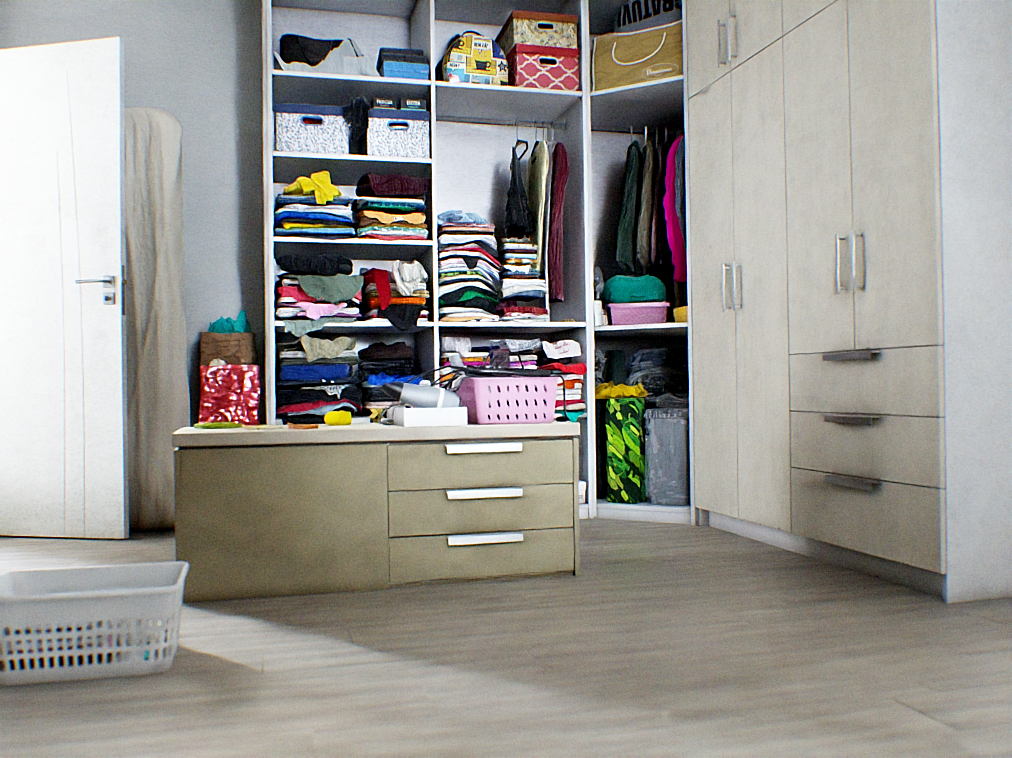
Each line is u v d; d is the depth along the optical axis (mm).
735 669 1963
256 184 4357
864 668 1950
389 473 2794
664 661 2029
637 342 4841
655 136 4876
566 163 4205
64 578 2182
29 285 3827
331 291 3836
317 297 3818
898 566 2752
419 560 2815
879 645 2117
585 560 3207
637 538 3643
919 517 2578
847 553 2995
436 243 4015
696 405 3904
